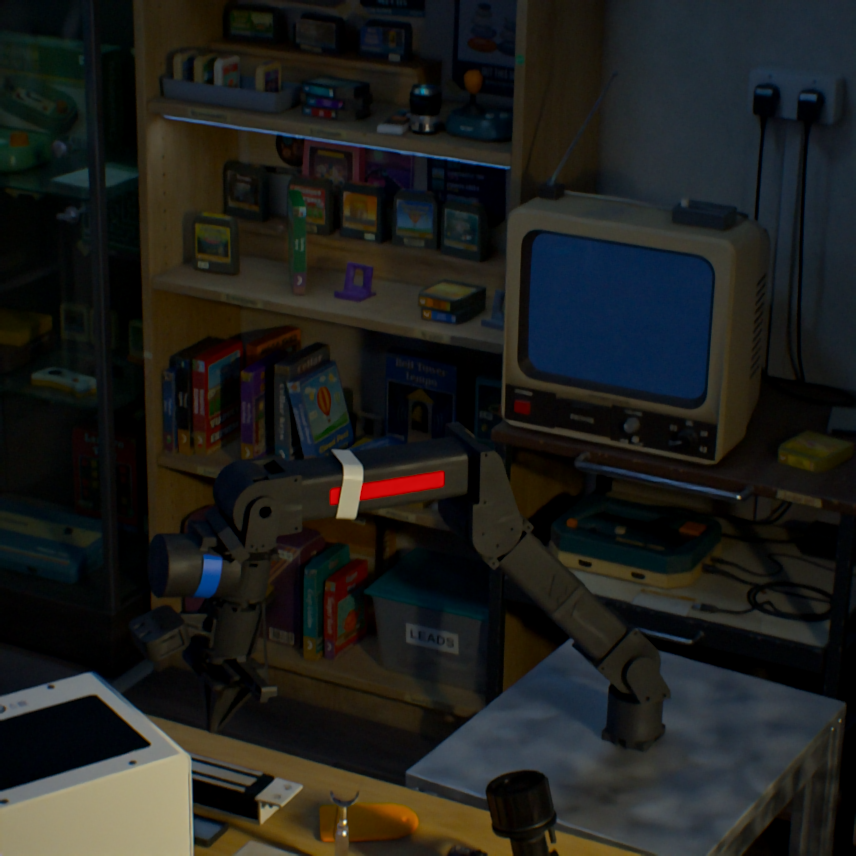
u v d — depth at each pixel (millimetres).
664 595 3465
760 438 3416
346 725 3941
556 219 3277
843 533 3216
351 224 3872
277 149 3973
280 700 4021
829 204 3567
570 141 3590
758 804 2354
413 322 3647
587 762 2415
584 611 2348
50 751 1951
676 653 3886
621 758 2424
